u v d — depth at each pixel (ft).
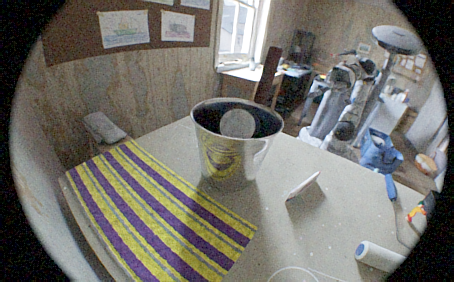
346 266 0.818
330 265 0.837
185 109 5.058
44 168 1.188
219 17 4.259
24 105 1.323
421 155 5.809
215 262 0.842
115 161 1.429
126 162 1.440
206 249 0.904
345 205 1.264
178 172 1.437
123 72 3.001
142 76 3.401
